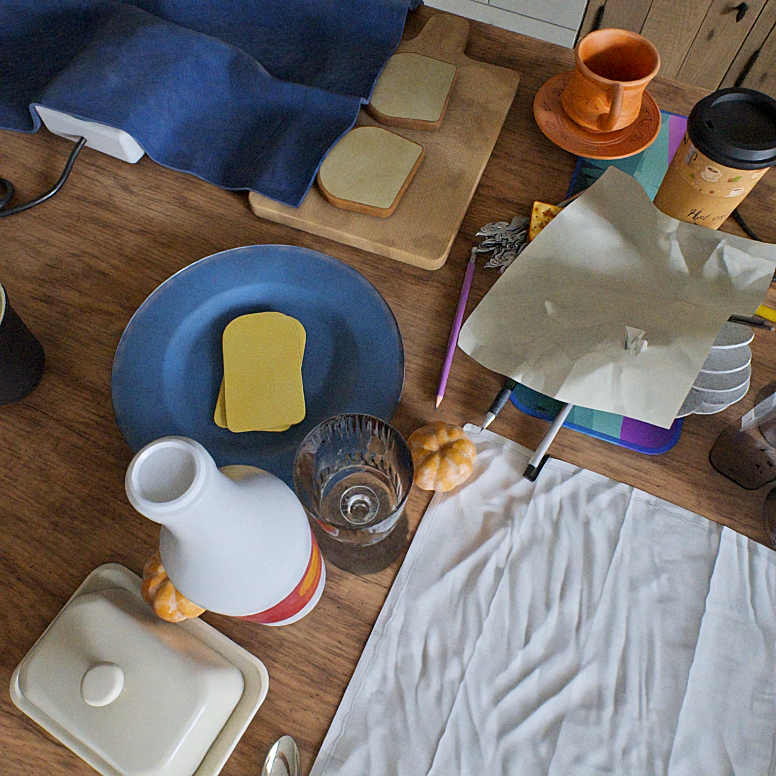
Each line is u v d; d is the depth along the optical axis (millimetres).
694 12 1694
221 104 713
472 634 478
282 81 687
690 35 1747
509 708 456
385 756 443
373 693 460
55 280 618
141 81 668
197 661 420
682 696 459
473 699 458
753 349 591
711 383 526
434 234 625
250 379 561
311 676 465
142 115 657
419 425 554
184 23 772
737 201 536
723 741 448
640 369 514
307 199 643
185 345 579
